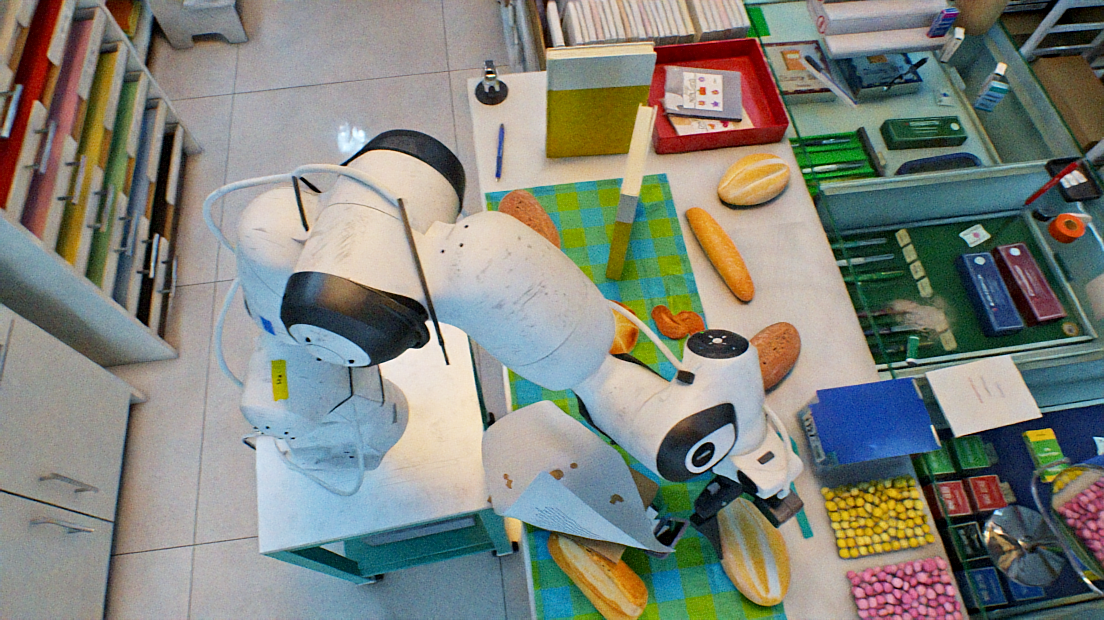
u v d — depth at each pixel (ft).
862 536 3.116
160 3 7.781
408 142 1.864
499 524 4.128
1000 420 3.280
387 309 1.672
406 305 1.701
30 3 4.861
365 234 1.704
